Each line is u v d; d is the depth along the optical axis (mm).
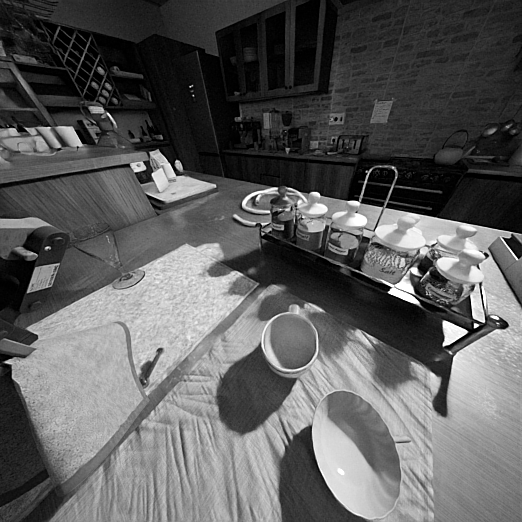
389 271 303
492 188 1380
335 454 199
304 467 198
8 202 469
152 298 396
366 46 1724
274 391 255
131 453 211
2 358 107
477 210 1496
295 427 225
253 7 2074
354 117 2078
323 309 366
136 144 2778
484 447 208
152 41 2246
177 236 624
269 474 195
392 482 169
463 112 1603
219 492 187
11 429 115
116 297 401
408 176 1597
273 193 923
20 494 113
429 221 661
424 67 1593
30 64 1843
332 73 1979
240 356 295
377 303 374
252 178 2798
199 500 183
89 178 576
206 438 219
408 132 1879
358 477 185
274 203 407
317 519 172
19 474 114
